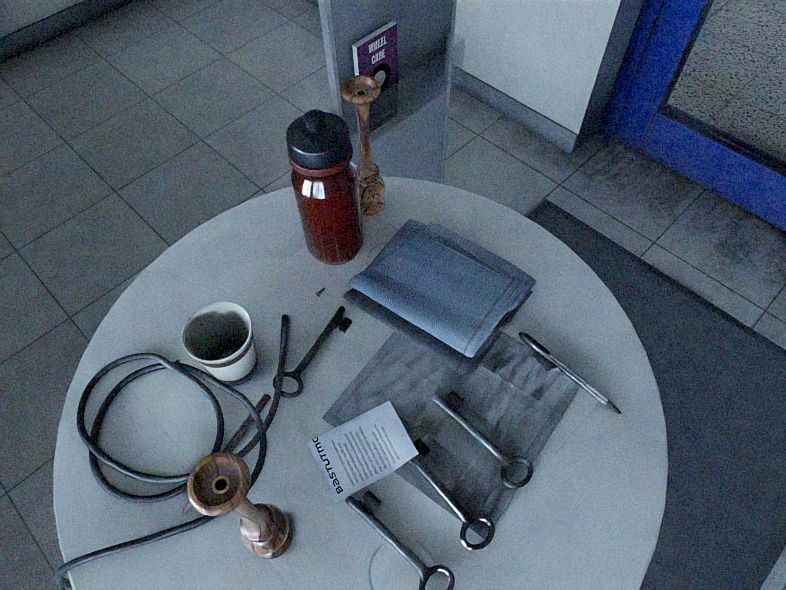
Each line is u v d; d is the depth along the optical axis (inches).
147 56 87.87
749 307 60.61
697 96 79.37
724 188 67.57
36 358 59.53
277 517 20.24
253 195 71.36
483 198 31.04
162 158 75.43
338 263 28.35
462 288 27.00
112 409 24.89
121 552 21.70
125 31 91.70
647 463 23.00
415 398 24.75
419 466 22.76
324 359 25.95
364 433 23.89
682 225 66.93
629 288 62.09
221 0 95.94
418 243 28.73
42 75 85.95
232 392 24.71
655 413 24.14
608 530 21.66
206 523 22.19
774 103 78.16
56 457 23.78
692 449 52.32
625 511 22.02
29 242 68.15
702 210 68.09
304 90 82.37
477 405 24.49
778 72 81.75
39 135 78.56
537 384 24.93
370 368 25.59
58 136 78.35
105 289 64.10
